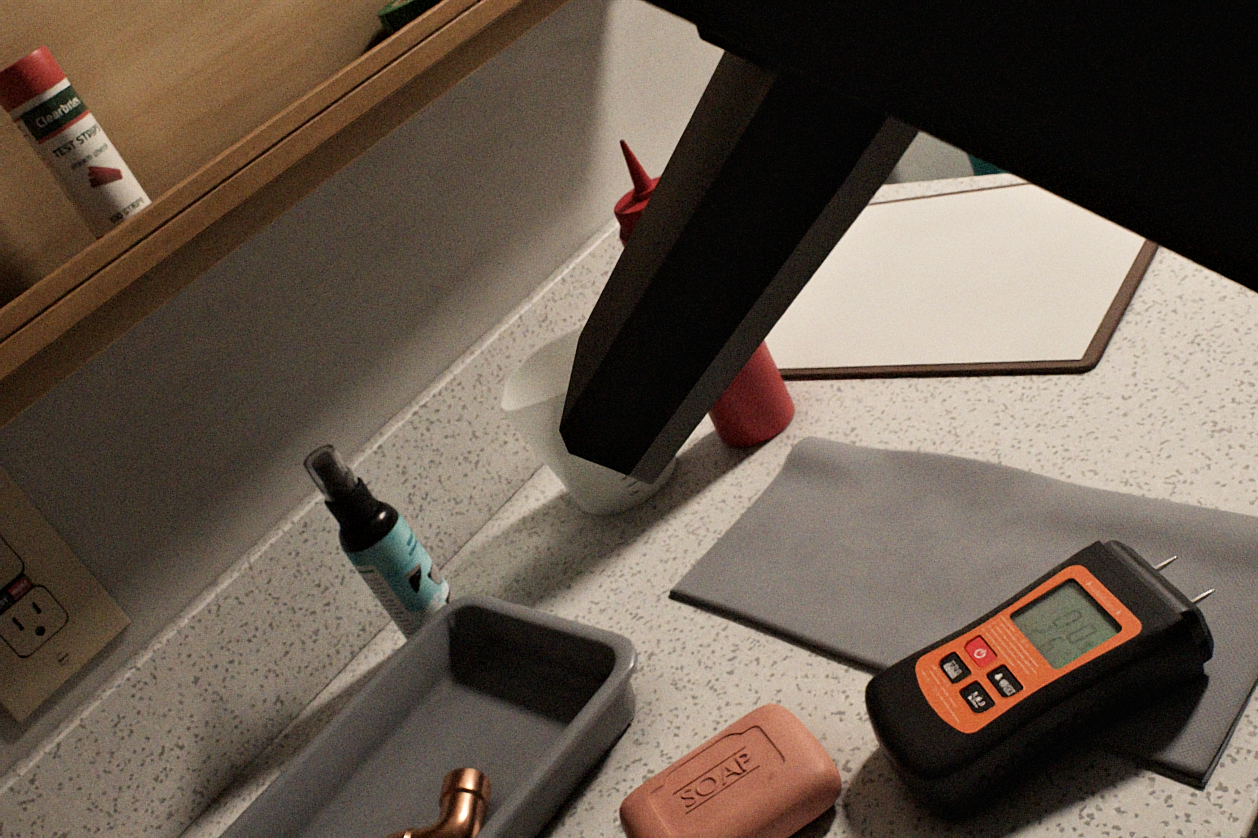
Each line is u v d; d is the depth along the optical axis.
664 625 0.679
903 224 0.929
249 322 0.757
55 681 0.686
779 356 0.854
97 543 0.703
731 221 0.111
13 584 0.666
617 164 0.946
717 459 0.792
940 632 0.574
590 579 0.749
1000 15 0.082
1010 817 0.479
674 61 0.980
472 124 0.857
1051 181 0.090
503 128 0.874
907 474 0.680
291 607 0.768
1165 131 0.086
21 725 0.680
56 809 0.678
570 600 0.740
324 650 0.785
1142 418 0.633
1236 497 0.558
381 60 0.699
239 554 0.761
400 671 0.707
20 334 0.580
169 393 0.726
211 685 0.736
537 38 0.889
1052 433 0.657
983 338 0.754
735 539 0.707
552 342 0.893
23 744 0.681
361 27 0.780
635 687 0.648
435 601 0.743
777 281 0.116
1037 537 0.595
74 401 0.690
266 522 0.772
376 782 0.679
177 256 0.711
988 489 0.637
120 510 0.711
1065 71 0.084
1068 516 0.593
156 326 0.719
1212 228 0.091
